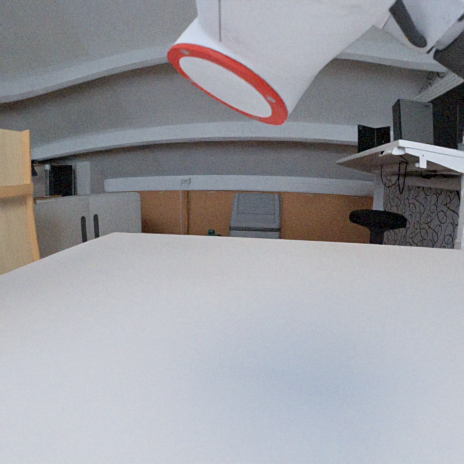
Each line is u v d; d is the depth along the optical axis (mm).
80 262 427
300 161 2918
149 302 296
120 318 257
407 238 2211
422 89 1675
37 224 1365
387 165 1649
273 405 155
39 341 198
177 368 190
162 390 165
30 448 106
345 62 1654
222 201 3388
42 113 2236
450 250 538
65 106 2183
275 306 294
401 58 1366
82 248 517
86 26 1445
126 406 146
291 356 207
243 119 2410
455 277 365
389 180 2665
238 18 80
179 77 1957
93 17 1392
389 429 124
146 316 265
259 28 82
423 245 1888
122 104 2237
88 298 295
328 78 1834
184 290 332
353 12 64
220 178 3259
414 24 129
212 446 123
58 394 144
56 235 1481
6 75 1813
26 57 1655
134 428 130
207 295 320
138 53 1648
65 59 1675
